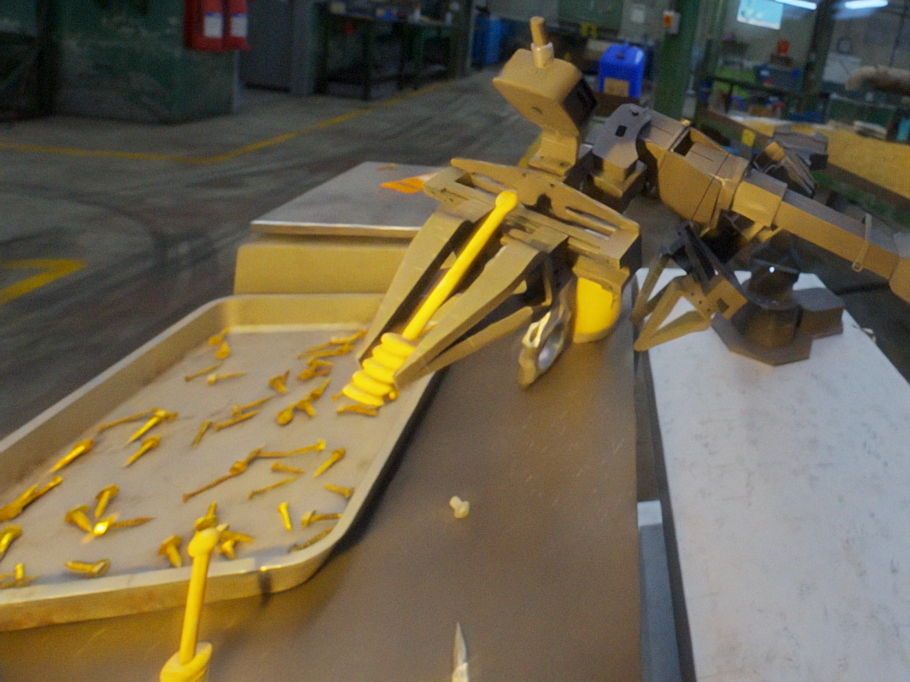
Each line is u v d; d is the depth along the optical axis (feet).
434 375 2.048
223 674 1.182
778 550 1.934
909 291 1.153
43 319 5.885
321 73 17.181
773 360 2.952
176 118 12.301
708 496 2.081
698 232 1.599
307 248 2.324
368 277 2.403
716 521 1.990
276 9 16.339
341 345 2.133
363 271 2.393
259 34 16.367
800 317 3.342
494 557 1.457
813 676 1.607
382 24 17.864
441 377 2.042
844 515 2.126
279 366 1.991
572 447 1.819
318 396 1.857
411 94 19.897
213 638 1.236
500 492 1.630
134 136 11.260
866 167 6.995
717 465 2.226
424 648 1.261
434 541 1.476
